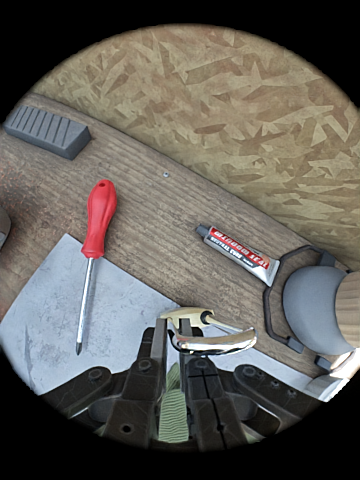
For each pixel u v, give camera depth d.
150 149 0.275
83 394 0.055
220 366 0.195
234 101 0.162
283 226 0.267
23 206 0.221
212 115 0.186
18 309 0.182
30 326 0.179
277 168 0.199
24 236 0.210
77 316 0.190
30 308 0.185
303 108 0.136
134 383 0.063
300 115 0.142
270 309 0.226
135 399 0.056
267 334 0.216
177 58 0.150
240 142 0.197
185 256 0.232
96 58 0.182
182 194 0.259
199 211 0.254
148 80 0.184
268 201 0.248
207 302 0.219
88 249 0.191
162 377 0.080
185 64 0.153
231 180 0.252
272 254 0.250
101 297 0.200
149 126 0.244
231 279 0.231
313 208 0.216
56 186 0.236
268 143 0.180
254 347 0.210
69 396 0.053
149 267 0.222
